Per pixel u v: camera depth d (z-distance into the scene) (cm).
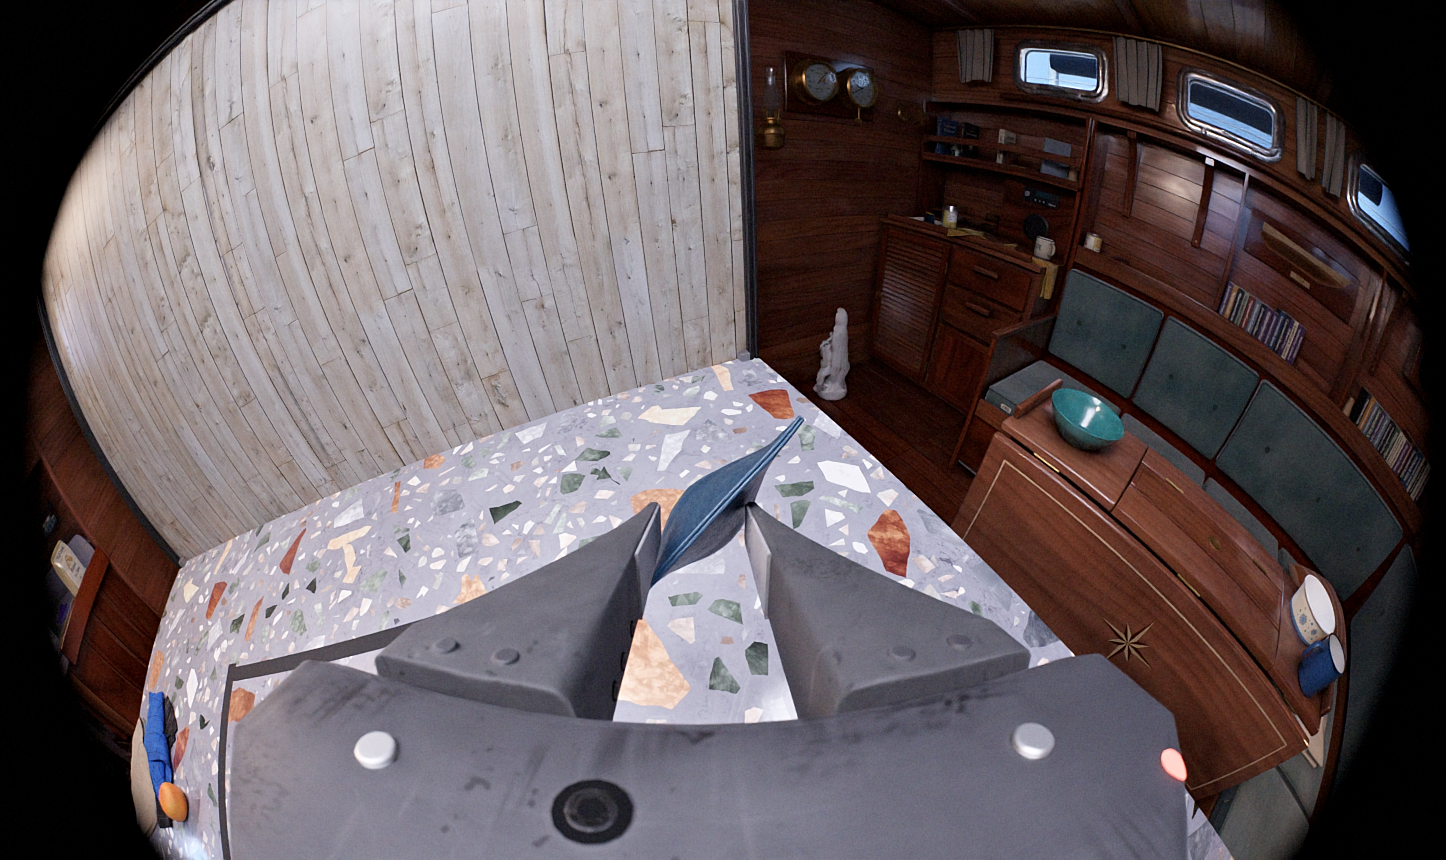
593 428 66.6
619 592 8.8
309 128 25.1
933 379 190.1
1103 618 52.2
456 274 49.6
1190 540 40.6
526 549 47.1
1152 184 85.9
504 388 63.5
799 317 194.3
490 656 5.3
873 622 6.9
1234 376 69.2
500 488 56.0
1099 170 101.1
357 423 52.3
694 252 65.6
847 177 159.8
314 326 40.7
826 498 52.0
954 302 161.4
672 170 55.5
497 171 44.2
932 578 41.2
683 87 47.8
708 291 71.1
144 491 23.9
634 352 71.5
